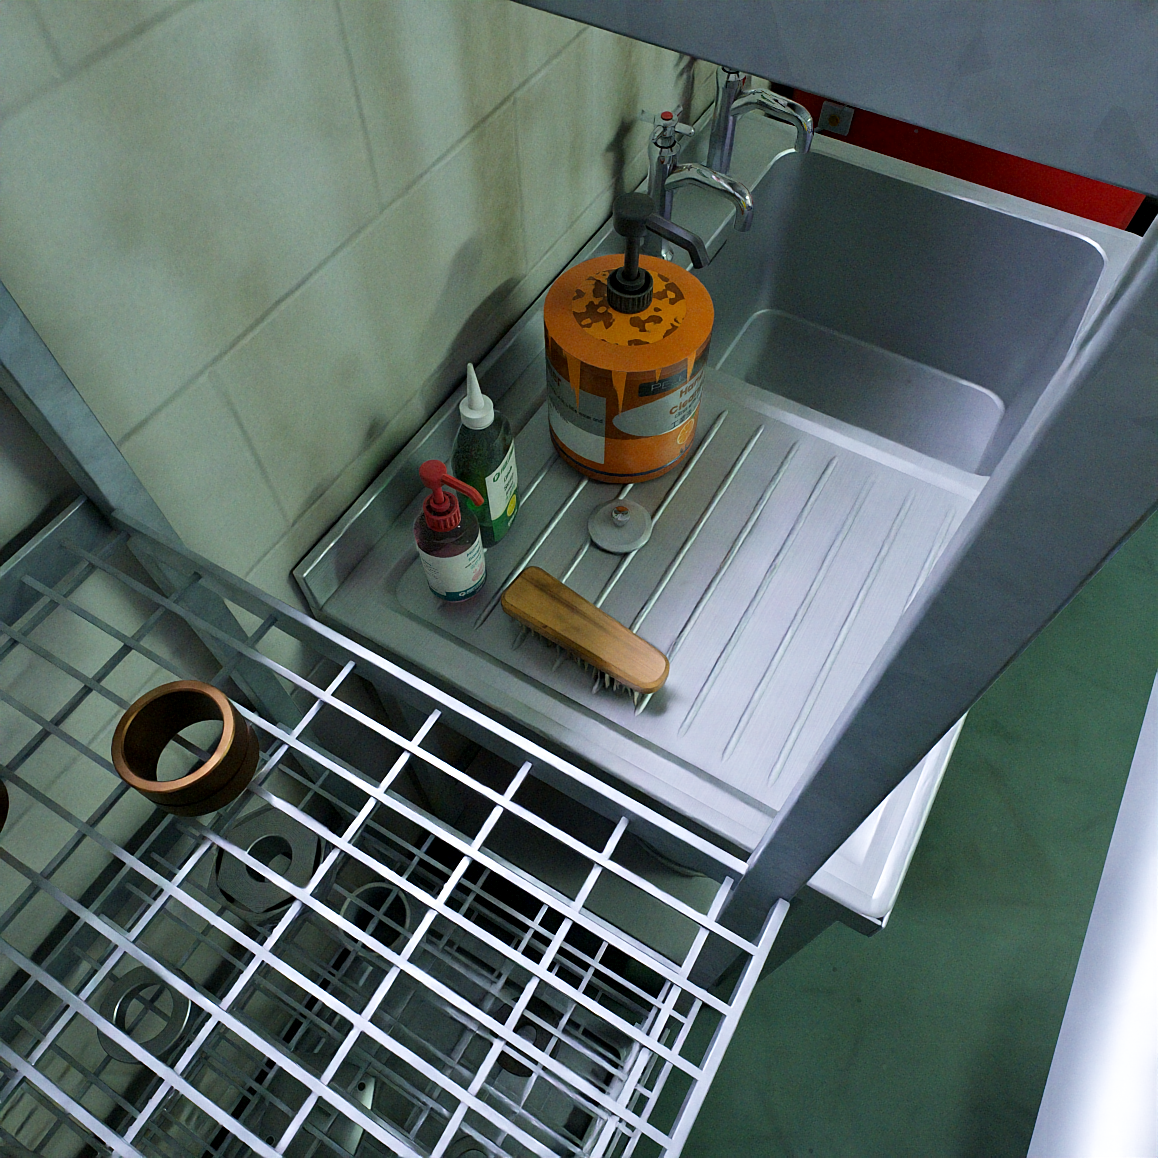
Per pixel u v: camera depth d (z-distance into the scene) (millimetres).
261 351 660
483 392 968
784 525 928
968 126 127
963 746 1741
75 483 565
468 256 853
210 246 576
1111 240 1161
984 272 1269
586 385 836
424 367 871
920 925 1566
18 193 455
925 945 1548
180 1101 1132
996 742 1746
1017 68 119
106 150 486
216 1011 407
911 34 122
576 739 794
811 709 818
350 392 781
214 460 667
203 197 555
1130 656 1847
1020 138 125
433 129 723
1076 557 174
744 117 1308
